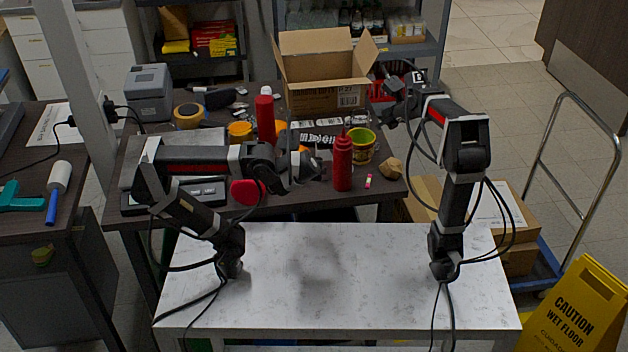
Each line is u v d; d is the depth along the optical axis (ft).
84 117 4.914
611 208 8.854
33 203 4.597
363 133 5.160
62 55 4.482
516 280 6.983
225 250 4.002
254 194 4.551
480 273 4.251
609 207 8.873
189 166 3.433
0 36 8.663
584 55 11.108
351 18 10.193
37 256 5.904
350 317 3.928
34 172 5.047
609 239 8.298
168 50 9.614
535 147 10.204
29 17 8.469
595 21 10.626
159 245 8.224
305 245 4.495
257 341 6.490
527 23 14.769
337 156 4.550
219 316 3.937
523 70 12.623
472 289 4.126
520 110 11.238
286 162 3.563
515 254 6.697
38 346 6.786
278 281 4.194
